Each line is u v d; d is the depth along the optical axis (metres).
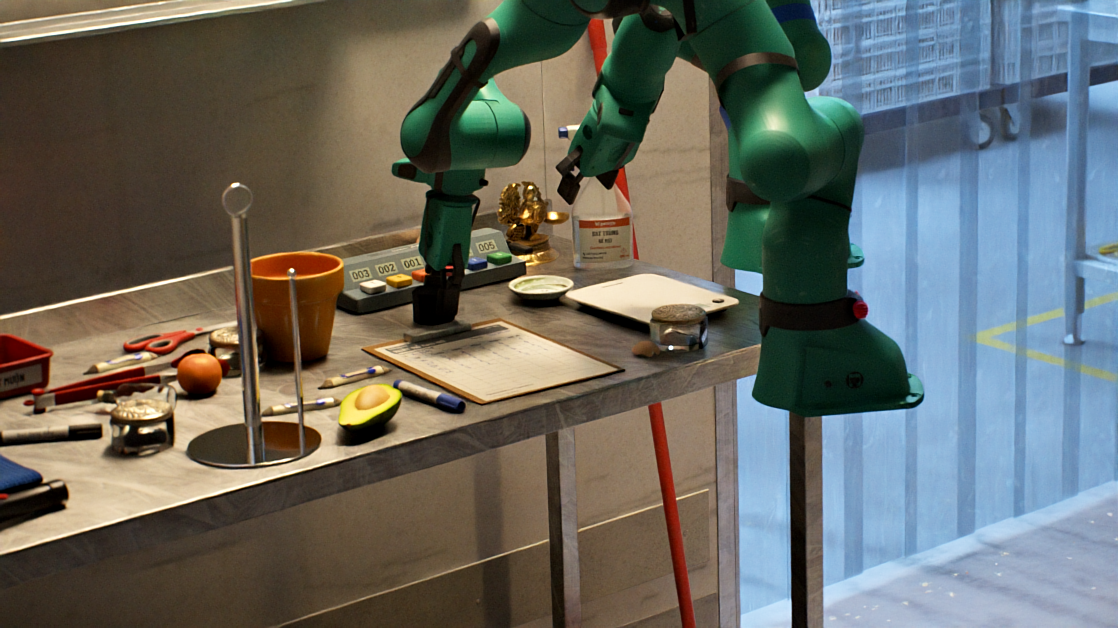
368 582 4.141
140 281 3.758
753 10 3.176
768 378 3.268
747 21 3.169
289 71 3.855
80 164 3.658
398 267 3.798
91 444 3.182
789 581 5.013
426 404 3.307
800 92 3.162
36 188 3.620
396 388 3.353
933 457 5.692
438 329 3.584
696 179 4.435
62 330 3.596
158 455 3.136
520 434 3.287
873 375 3.250
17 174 3.597
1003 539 5.205
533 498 4.335
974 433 5.843
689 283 3.842
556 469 4.182
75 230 3.673
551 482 4.201
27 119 3.590
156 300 3.686
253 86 3.819
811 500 3.710
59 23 3.572
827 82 8.192
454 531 4.236
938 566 5.072
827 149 3.148
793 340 3.234
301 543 4.039
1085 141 6.354
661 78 3.439
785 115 3.134
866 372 3.247
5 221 3.599
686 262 4.458
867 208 7.913
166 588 3.891
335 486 3.112
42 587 3.751
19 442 3.189
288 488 3.067
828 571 5.059
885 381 3.255
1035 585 4.967
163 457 3.129
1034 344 6.499
